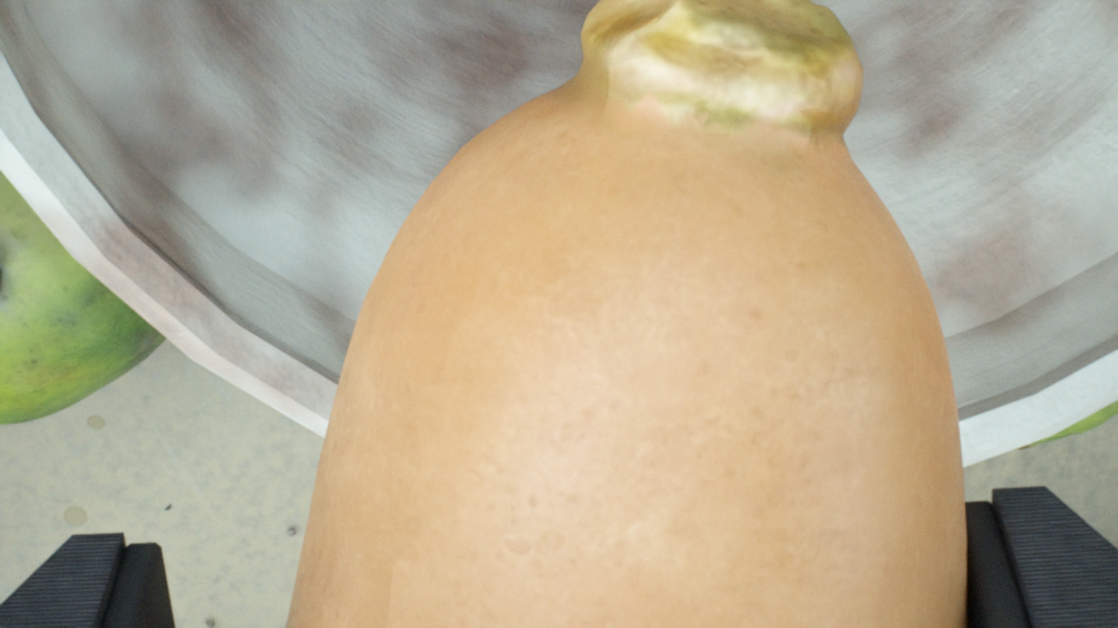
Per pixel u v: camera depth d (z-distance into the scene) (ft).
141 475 1.229
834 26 0.350
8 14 0.672
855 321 0.328
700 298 0.322
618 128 0.338
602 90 0.343
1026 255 0.772
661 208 0.328
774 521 0.321
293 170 0.756
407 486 0.334
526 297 0.327
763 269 0.325
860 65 0.351
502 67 0.876
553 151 0.339
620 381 0.321
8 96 0.639
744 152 0.336
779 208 0.330
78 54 0.705
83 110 0.699
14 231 0.930
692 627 0.320
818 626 0.324
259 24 0.787
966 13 0.855
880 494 0.329
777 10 0.352
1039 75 0.809
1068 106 0.790
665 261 0.324
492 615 0.325
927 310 0.346
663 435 0.319
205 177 0.732
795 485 0.322
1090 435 1.264
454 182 0.349
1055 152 0.782
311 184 0.758
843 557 0.325
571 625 0.321
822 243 0.330
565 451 0.321
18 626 0.360
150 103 0.722
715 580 0.320
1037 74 0.810
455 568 0.328
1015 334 0.759
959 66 0.839
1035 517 0.372
